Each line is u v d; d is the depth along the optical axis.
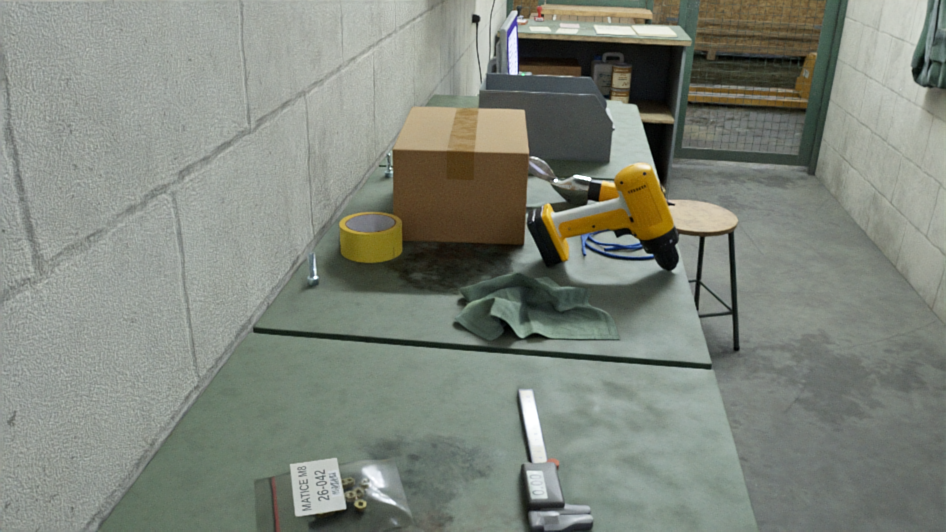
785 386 2.794
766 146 5.697
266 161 1.093
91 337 0.698
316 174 1.324
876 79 4.149
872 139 4.159
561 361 0.997
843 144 4.597
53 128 0.623
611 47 4.653
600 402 0.916
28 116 0.591
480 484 0.781
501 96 1.744
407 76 2.020
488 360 0.995
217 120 0.927
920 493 2.276
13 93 0.572
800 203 4.582
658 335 1.064
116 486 0.755
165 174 0.812
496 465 0.808
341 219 1.424
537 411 0.886
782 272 3.688
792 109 6.827
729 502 0.764
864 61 4.335
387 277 1.208
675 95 4.323
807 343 3.079
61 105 0.631
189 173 0.866
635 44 4.630
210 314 0.946
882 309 3.362
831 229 4.213
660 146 4.843
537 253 1.306
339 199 1.475
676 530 0.727
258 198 1.074
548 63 4.497
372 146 1.702
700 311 3.308
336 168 1.440
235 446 0.825
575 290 1.113
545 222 1.216
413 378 0.953
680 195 4.652
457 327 1.071
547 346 1.031
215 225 0.943
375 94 1.694
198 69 0.868
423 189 1.299
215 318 0.962
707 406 0.913
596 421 0.882
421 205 1.311
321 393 0.919
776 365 2.924
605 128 1.755
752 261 3.796
